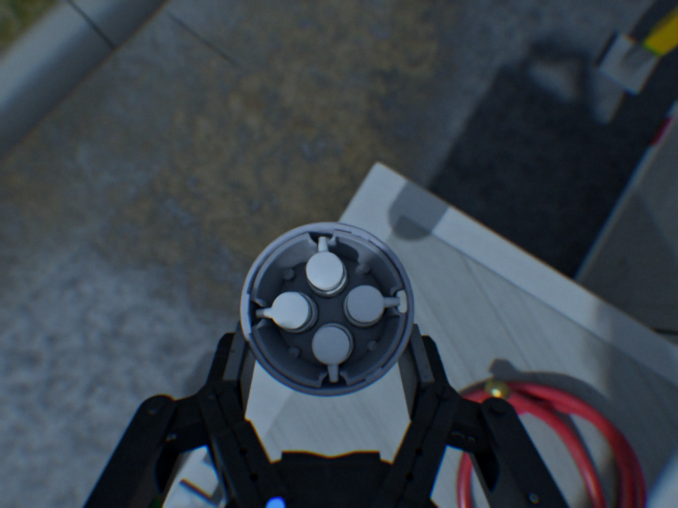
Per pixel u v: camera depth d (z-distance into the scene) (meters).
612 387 0.487
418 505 0.114
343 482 0.125
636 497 0.466
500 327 0.488
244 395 0.167
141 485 0.123
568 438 0.462
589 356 0.489
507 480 0.132
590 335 0.491
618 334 0.494
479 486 0.473
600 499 0.460
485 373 0.483
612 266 0.905
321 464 0.130
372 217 0.496
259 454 0.125
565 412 0.483
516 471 0.130
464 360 0.484
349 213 0.496
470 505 0.459
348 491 0.123
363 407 0.476
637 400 0.487
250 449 0.127
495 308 0.490
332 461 0.132
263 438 0.471
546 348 0.488
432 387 0.157
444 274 0.491
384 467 0.130
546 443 0.479
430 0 1.604
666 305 0.700
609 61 1.411
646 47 1.302
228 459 0.123
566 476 0.477
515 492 0.127
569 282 0.498
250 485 0.117
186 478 0.465
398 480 0.120
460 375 0.482
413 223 0.495
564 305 0.495
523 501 0.123
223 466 0.125
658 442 0.483
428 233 0.495
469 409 0.155
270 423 0.473
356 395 0.477
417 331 0.186
